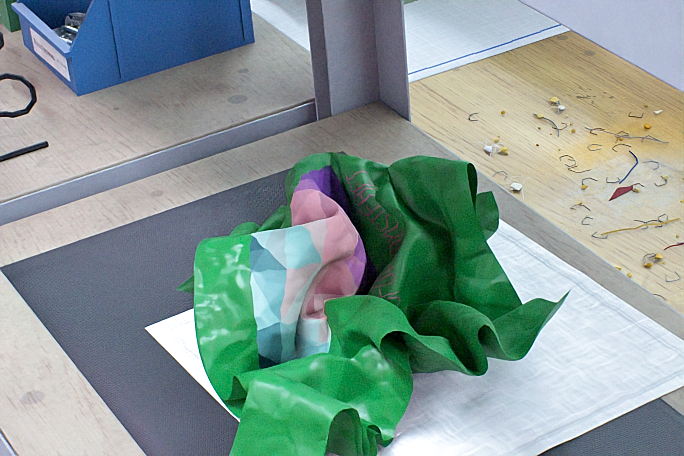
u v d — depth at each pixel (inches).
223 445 33.35
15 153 44.12
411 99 54.94
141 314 37.47
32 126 45.58
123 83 47.33
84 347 36.57
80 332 37.06
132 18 46.68
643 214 47.92
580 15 11.39
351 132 43.85
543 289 36.97
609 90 54.39
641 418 33.02
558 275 37.42
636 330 35.47
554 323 35.88
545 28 58.52
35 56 49.30
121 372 35.69
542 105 53.89
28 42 49.54
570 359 34.75
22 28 49.64
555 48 57.25
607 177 49.64
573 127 52.51
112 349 36.42
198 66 47.86
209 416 34.17
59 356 36.41
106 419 34.41
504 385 34.18
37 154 44.21
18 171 43.52
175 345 36.30
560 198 49.01
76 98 46.78
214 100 46.01
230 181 42.21
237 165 42.86
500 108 53.94
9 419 34.66
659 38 10.70
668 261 45.80
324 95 45.58
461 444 32.72
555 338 35.41
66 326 37.30
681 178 49.42
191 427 33.91
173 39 47.58
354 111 44.82
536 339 35.44
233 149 43.59
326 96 45.62
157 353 36.17
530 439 32.63
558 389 33.94
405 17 60.18
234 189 41.79
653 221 47.57
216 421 34.01
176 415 34.28
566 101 53.99
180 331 36.73
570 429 32.84
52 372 35.93
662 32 10.65
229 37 48.43
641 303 36.35
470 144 52.12
